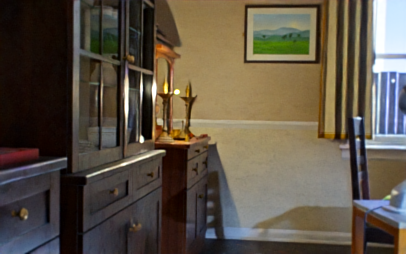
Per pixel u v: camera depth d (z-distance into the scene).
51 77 1.815
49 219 1.474
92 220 1.904
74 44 1.809
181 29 4.467
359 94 4.261
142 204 2.596
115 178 2.158
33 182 1.369
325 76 4.262
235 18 4.407
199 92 4.470
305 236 4.396
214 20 4.429
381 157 4.293
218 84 4.447
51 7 1.804
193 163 3.557
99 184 1.968
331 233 4.374
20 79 1.829
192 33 4.457
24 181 1.320
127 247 2.359
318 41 4.311
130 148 2.518
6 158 1.294
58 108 1.816
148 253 2.777
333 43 4.158
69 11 1.798
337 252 4.096
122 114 2.377
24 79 1.827
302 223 4.408
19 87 1.831
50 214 1.475
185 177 3.334
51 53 1.811
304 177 4.390
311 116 4.362
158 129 3.988
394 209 1.703
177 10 4.465
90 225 1.885
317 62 4.319
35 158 1.448
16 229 1.304
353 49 4.198
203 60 4.455
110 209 2.105
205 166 4.195
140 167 2.541
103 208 2.021
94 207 1.946
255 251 4.079
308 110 4.363
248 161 4.443
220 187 4.481
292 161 4.397
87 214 1.852
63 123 1.816
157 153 2.818
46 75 1.817
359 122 3.139
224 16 4.417
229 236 4.468
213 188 4.489
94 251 1.958
